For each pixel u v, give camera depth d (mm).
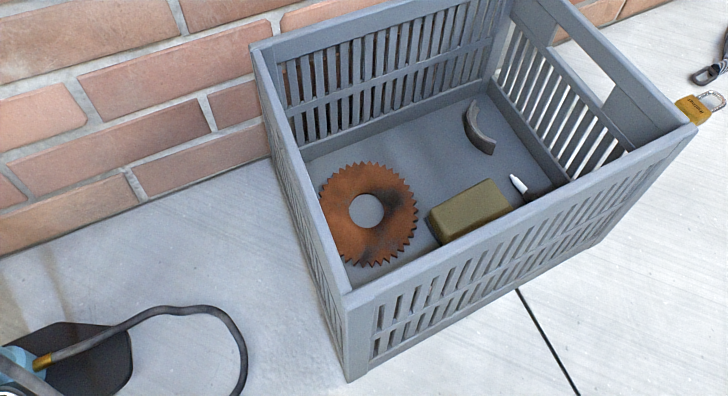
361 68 658
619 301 582
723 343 556
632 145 515
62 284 576
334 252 362
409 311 445
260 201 652
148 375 520
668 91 797
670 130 464
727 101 786
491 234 375
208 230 624
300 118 611
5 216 548
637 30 886
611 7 848
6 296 566
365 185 653
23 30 412
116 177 585
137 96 514
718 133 746
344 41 546
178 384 515
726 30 894
